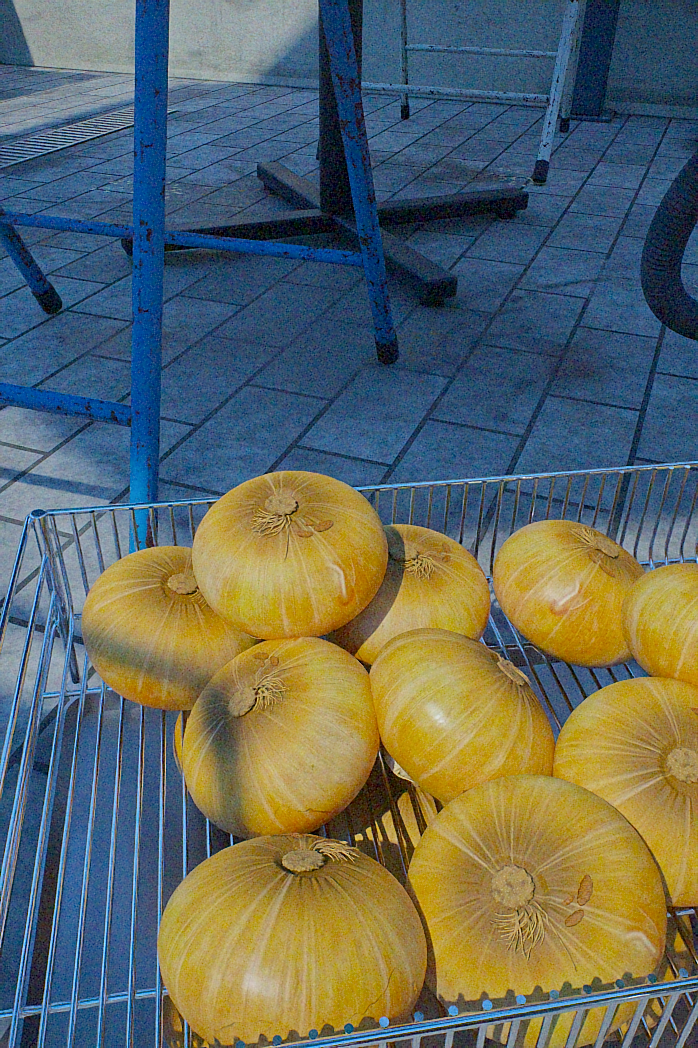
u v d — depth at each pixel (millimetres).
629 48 2136
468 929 301
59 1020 386
